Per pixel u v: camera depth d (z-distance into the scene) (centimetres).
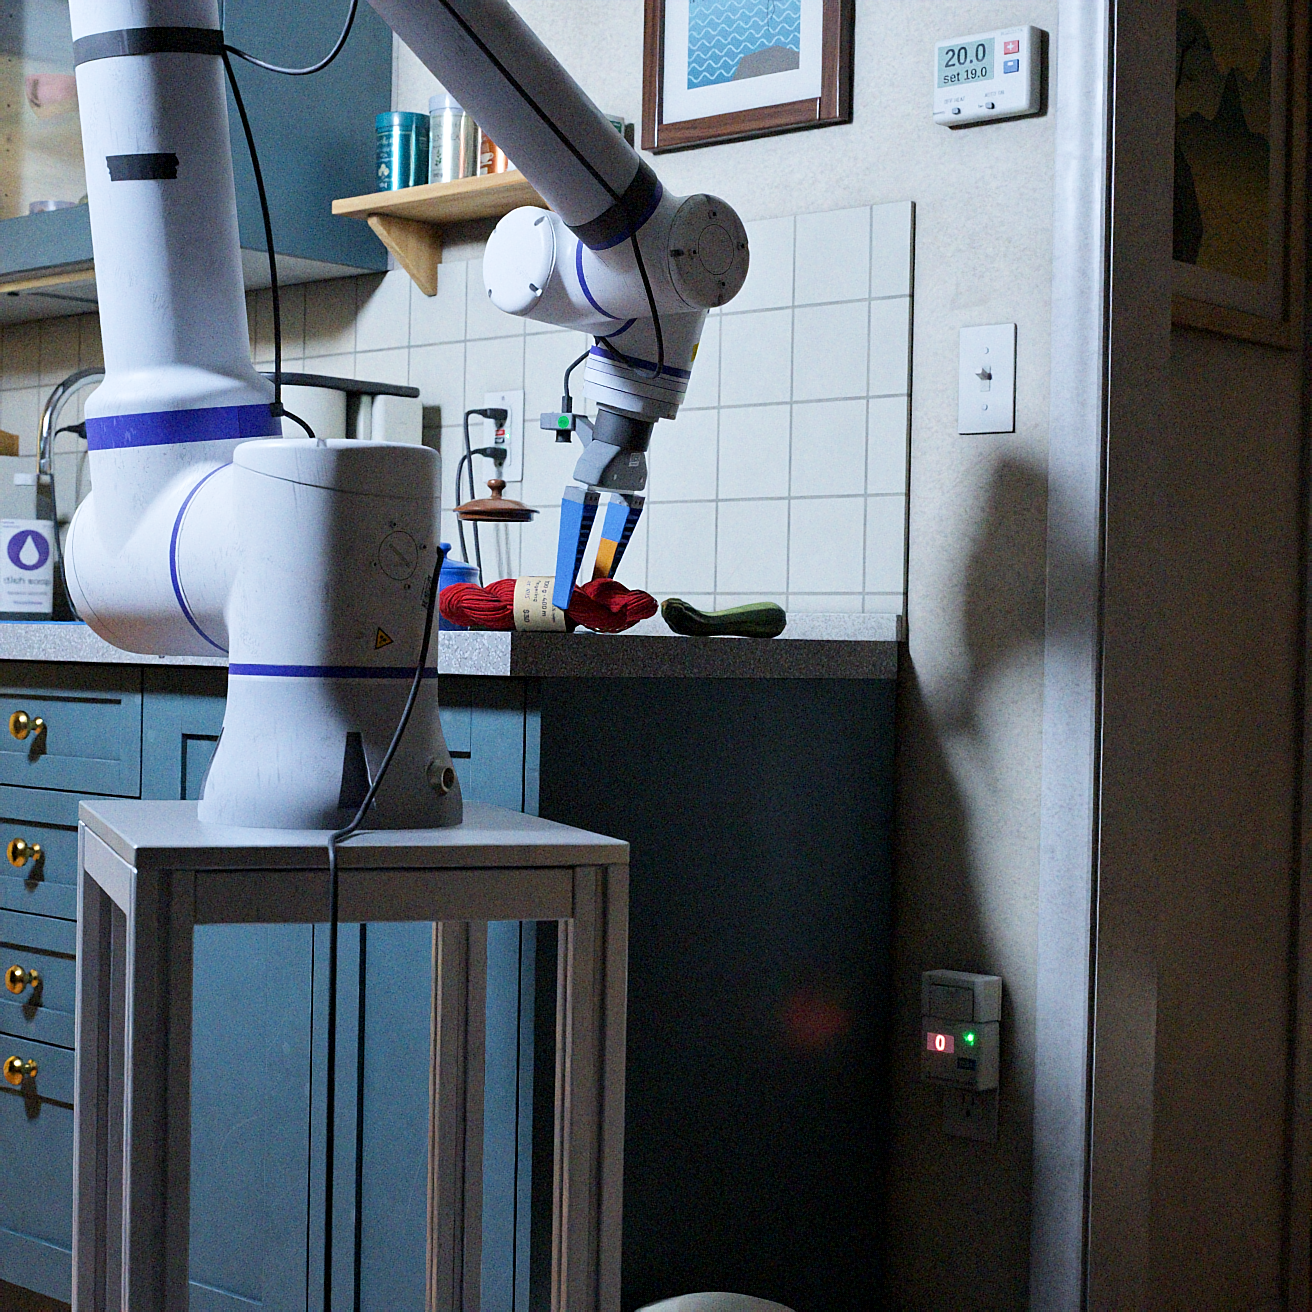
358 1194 234.7
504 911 163.5
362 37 310.6
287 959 241.6
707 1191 236.2
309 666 173.2
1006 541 250.2
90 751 266.5
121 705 261.2
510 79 191.3
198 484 184.7
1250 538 295.1
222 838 162.0
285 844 158.6
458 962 202.5
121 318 187.9
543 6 297.2
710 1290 236.9
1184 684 283.7
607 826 224.4
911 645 258.3
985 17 252.4
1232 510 291.6
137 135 185.4
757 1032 241.4
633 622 233.1
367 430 298.8
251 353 334.6
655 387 225.6
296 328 328.0
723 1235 238.2
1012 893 249.3
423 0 188.5
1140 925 248.5
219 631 183.0
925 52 257.6
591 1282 166.4
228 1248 249.1
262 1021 245.5
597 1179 166.4
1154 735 249.7
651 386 225.4
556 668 218.9
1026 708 248.3
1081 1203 242.3
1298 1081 304.8
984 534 252.0
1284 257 297.7
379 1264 233.0
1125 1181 247.4
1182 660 283.3
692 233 204.4
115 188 186.5
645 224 204.5
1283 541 301.5
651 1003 229.5
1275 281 296.2
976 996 247.1
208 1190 251.5
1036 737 247.5
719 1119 237.3
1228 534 290.9
